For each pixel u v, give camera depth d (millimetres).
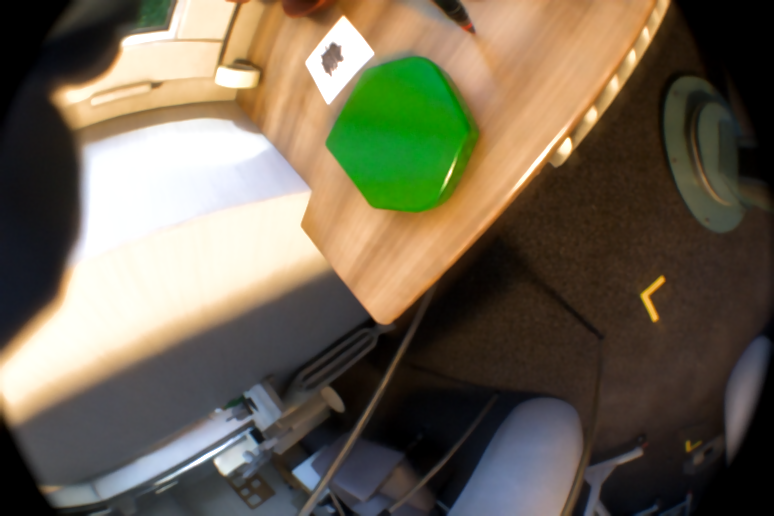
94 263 94
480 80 108
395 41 126
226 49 209
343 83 165
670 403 446
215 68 209
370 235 200
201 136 210
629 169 495
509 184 122
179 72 175
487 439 1253
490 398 1156
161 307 181
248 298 301
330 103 180
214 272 214
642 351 578
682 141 275
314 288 447
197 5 117
